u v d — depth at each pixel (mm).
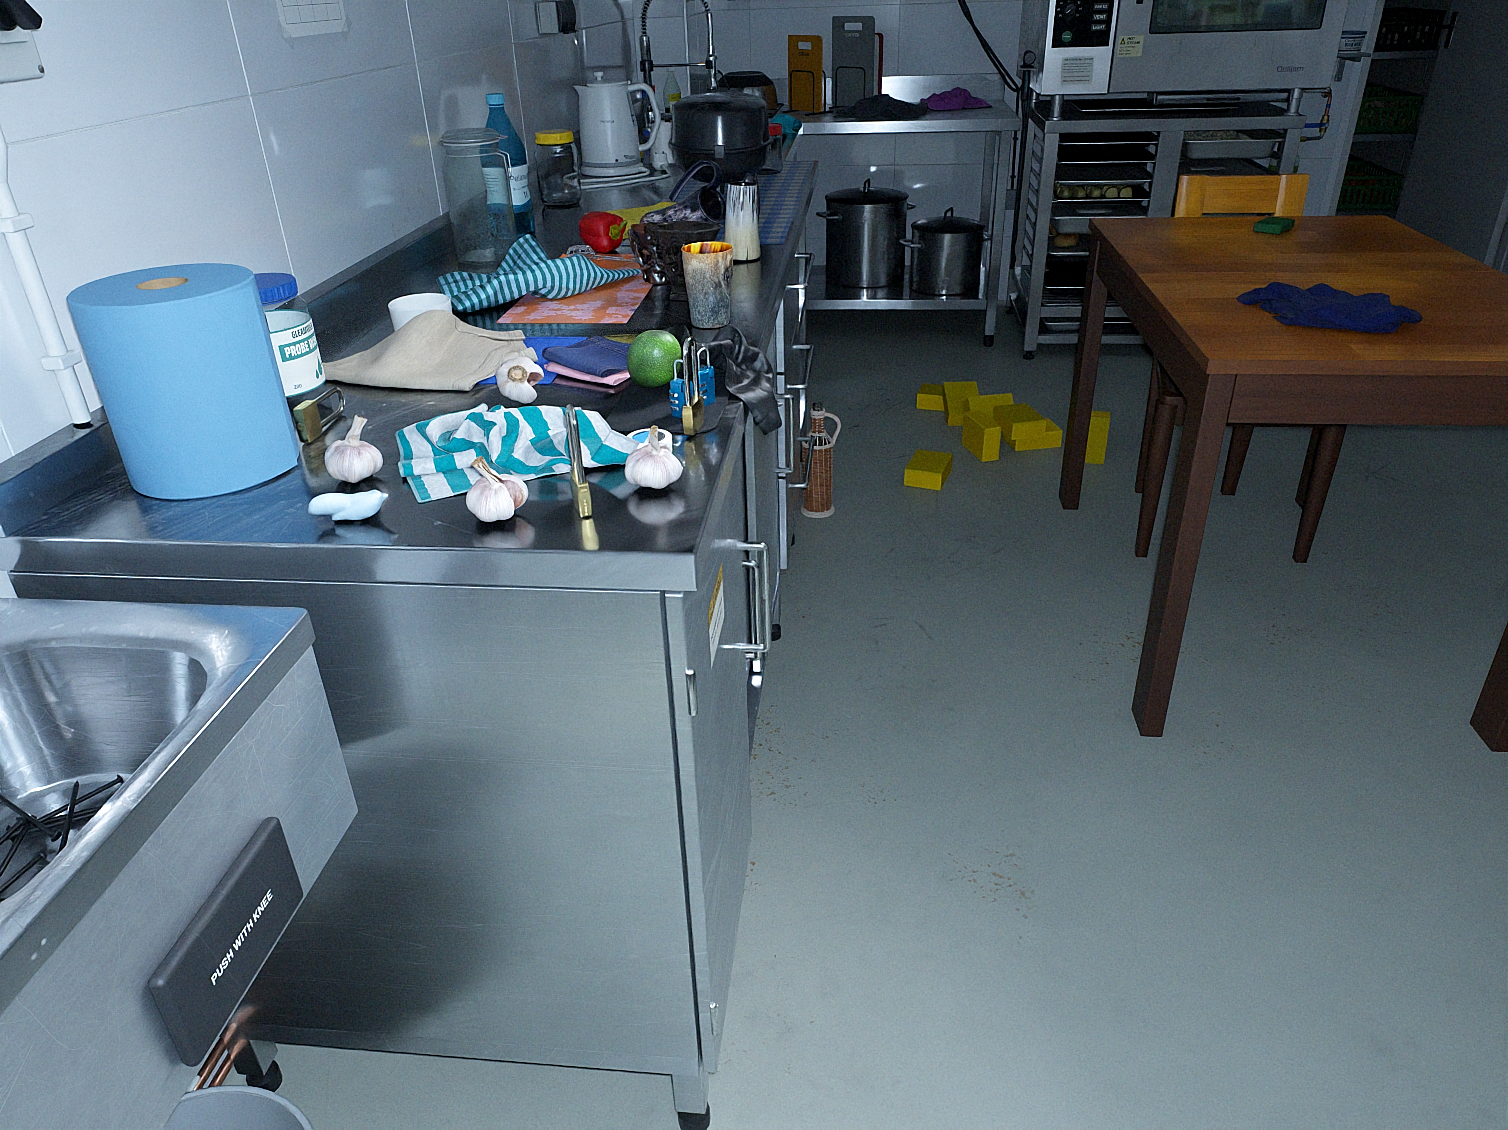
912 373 3942
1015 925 1664
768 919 1690
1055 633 2384
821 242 4644
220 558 997
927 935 1652
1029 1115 1389
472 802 1117
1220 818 1856
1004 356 4079
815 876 1767
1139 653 2305
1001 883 1741
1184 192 2601
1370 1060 1442
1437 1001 1520
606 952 1209
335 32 1675
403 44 1917
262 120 1482
